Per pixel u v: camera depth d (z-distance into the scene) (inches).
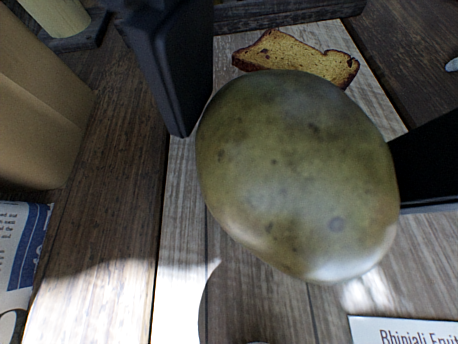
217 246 3.86
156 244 4.06
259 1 6.19
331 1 6.34
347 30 6.84
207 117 2.43
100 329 3.39
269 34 6.29
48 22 6.96
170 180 4.62
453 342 2.87
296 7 6.42
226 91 2.30
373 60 5.84
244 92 2.03
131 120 5.60
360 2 6.46
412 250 3.51
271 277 3.53
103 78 6.62
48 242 4.19
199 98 2.47
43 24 7.07
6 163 3.68
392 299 3.22
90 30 7.56
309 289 3.39
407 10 6.77
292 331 3.16
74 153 5.11
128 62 6.91
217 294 3.49
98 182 4.76
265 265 3.63
